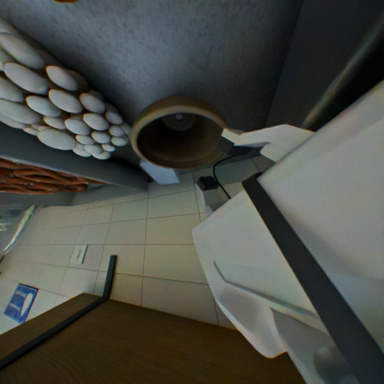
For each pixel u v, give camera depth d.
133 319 0.229
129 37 0.092
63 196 0.412
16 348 0.193
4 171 0.231
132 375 0.145
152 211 0.374
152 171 0.232
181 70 0.115
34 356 0.178
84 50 0.096
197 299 0.229
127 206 0.433
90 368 0.157
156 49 0.099
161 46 0.098
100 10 0.079
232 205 0.055
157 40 0.094
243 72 0.122
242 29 0.093
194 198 0.333
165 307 0.245
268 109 0.169
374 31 0.052
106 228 0.426
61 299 0.364
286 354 0.152
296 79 0.098
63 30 0.085
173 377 0.140
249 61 0.113
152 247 0.318
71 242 0.473
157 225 0.343
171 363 0.154
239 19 0.088
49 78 0.086
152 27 0.088
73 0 0.057
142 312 0.244
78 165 0.180
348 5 0.056
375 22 0.051
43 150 0.149
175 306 0.238
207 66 0.114
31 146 0.140
